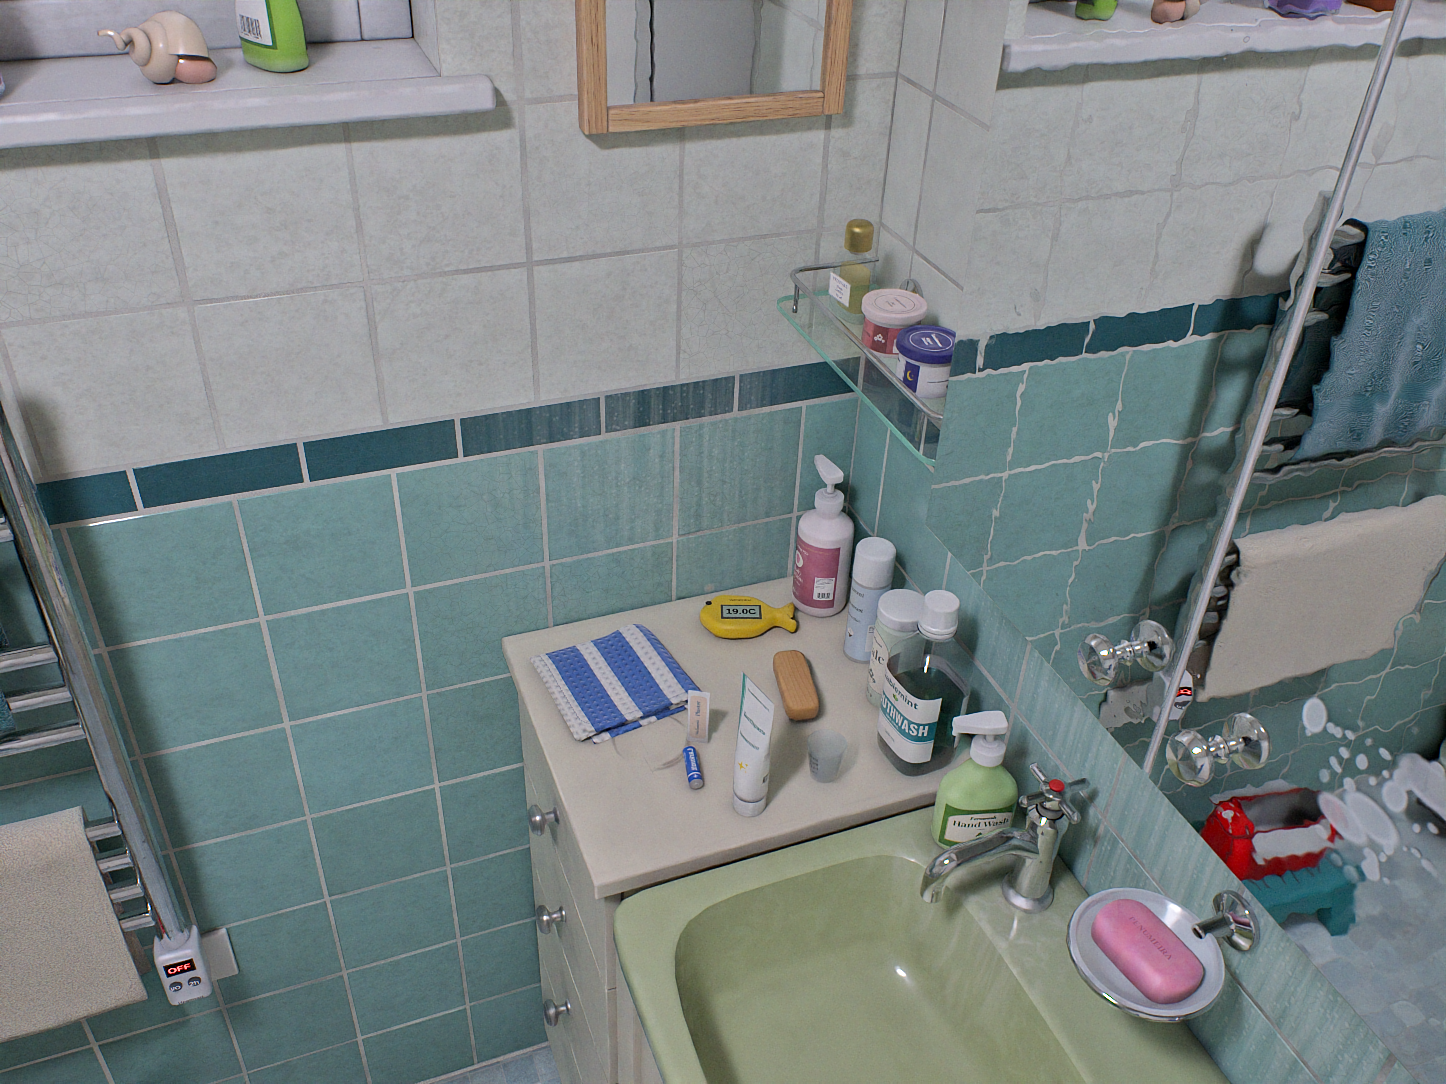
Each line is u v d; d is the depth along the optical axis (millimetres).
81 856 1285
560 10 1088
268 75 1061
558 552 1422
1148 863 1095
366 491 1285
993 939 1145
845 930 1249
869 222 1218
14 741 1199
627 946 1120
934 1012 1223
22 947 1322
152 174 1041
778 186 1263
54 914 1313
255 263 1114
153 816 1419
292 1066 1759
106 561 1222
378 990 1736
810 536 1443
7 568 1188
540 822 1357
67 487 1166
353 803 1521
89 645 1176
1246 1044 1015
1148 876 1099
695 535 1484
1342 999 904
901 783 1294
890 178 1294
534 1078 1909
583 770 1290
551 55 1107
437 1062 1879
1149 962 937
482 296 1212
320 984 1684
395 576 1358
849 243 1221
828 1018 1220
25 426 1120
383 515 1309
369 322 1185
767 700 1158
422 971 1747
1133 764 1089
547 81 1119
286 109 1020
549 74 1116
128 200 1046
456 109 1070
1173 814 1049
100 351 1107
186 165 1047
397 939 1691
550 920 1464
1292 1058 966
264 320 1146
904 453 1379
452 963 1762
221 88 1027
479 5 1062
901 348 1124
